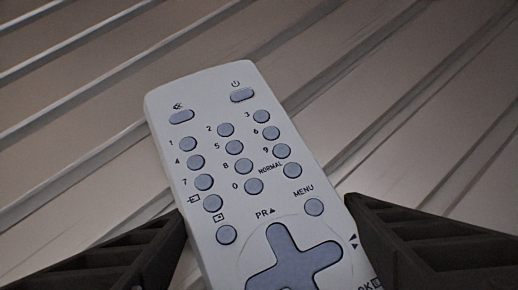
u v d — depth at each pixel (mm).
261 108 152
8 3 230
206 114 151
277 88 188
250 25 215
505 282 67
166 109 153
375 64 196
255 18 218
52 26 217
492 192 154
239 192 132
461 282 69
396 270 89
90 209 153
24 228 149
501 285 66
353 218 128
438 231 101
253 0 238
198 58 201
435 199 166
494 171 160
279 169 136
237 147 141
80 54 204
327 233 123
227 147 141
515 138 169
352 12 220
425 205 165
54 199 156
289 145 142
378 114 178
